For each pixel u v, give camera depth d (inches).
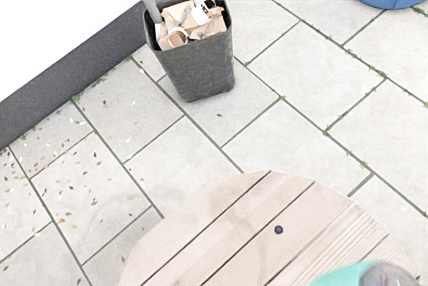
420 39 72.27
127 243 65.82
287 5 82.25
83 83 81.55
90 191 71.60
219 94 75.70
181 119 74.85
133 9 76.30
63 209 71.12
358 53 73.57
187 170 69.68
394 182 61.67
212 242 41.48
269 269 39.18
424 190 60.27
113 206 69.42
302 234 40.05
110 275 63.99
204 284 39.80
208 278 40.58
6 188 75.55
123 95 80.22
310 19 79.39
